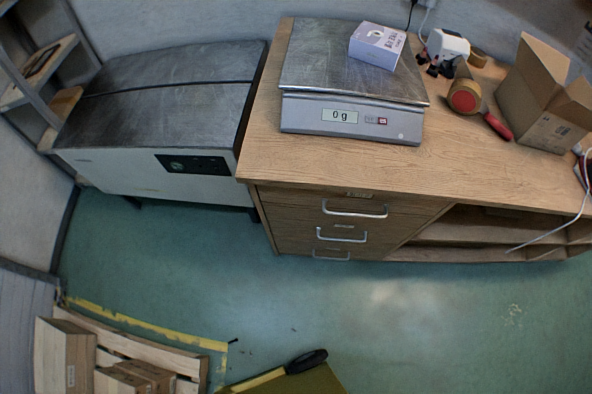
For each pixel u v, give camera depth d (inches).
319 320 47.50
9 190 32.14
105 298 46.94
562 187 21.90
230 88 31.95
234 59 34.76
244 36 37.41
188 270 50.91
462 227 35.96
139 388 26.12
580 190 21.86
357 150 22.72
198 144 28.15
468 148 23.34
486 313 46.70
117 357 37.23
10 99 23.24
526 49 18.25
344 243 39.50
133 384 25.94
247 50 35.72
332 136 23.31
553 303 45.76
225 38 37.70
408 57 23.81
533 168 22.78
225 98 31.16
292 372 37.93
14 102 23.41
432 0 25.15
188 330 45.75
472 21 28.14
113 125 29.92
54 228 48.17
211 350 44.37
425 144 23.27
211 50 36.10
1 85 24.10
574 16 17.55
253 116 24.24
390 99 21.17
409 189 21.22
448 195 21.06
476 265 51.50
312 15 33.25
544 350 40.65
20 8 18.86
